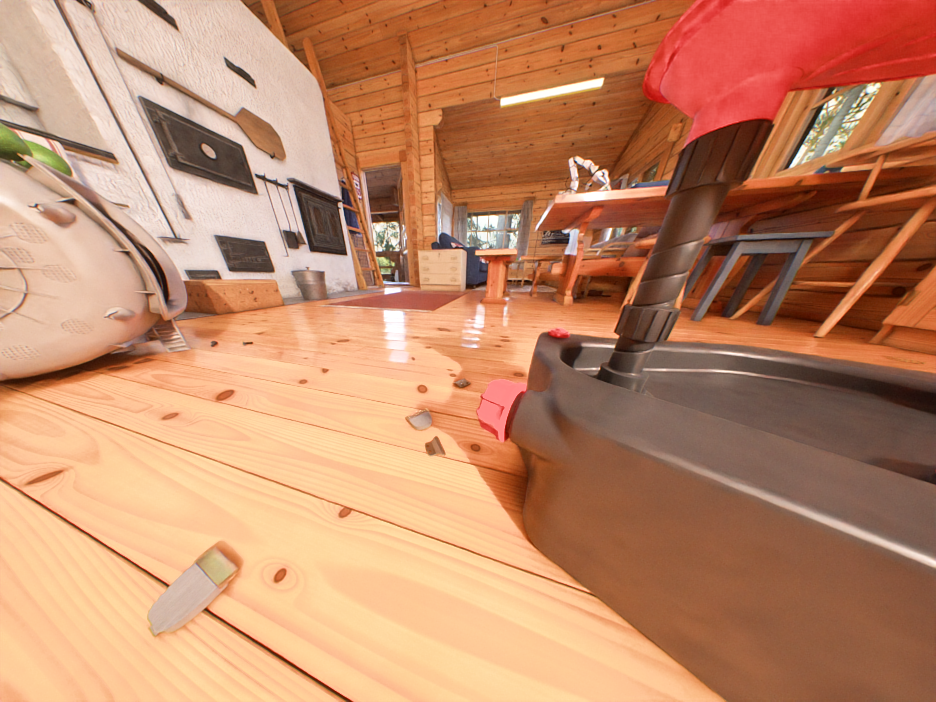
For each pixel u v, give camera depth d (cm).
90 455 28.9
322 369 55.0
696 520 9.8
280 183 183.9
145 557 18.6
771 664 9.9
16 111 105.3
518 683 13.0
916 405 17.2
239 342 75.7
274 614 15.6
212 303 119.8
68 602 16.1
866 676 8.0
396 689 12.8
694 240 14.7
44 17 88.5
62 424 34.7
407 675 13.3
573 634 14.8
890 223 98.1
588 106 303.0
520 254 499.8
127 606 15.9
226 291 124.9
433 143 307.6
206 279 142.7
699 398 20.4
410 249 378.7
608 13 220.4
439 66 271.6
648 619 13.6
